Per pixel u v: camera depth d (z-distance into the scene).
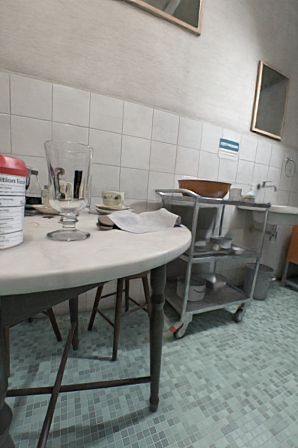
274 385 0.851
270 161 1.722
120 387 0.804
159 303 0.602
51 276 0.184
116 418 0.681
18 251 0.231
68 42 0.969
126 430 0.644
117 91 1.117
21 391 0.591
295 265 2.246
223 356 1.015
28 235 0.313
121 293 0.945
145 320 1.283
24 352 0.931
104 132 1.133
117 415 0.691
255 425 0.682
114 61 1.075
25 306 0.266
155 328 0.622
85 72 1.031
